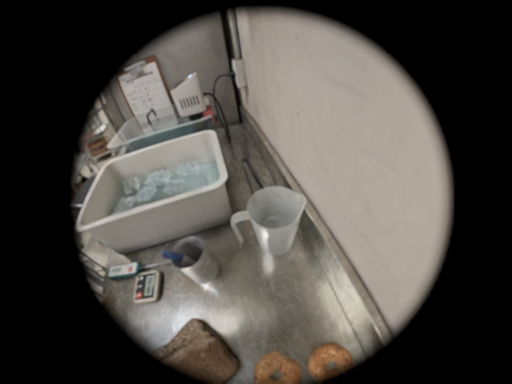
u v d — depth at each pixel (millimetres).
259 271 410
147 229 422
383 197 205
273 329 324
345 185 279
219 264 431
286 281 388
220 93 889
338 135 258
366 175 225
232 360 270
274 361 266
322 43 215
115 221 365
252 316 344
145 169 595
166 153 585
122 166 558
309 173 400
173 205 391
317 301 351
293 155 465
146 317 350
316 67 251
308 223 408
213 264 392
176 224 445
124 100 751
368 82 172
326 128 283
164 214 403
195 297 379
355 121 214
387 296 235
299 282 383
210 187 382
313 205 430
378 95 166
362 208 252
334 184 310
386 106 162
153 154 571
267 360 269
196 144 599
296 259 421
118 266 426
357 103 200
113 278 411
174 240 493
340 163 275
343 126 240
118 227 382
